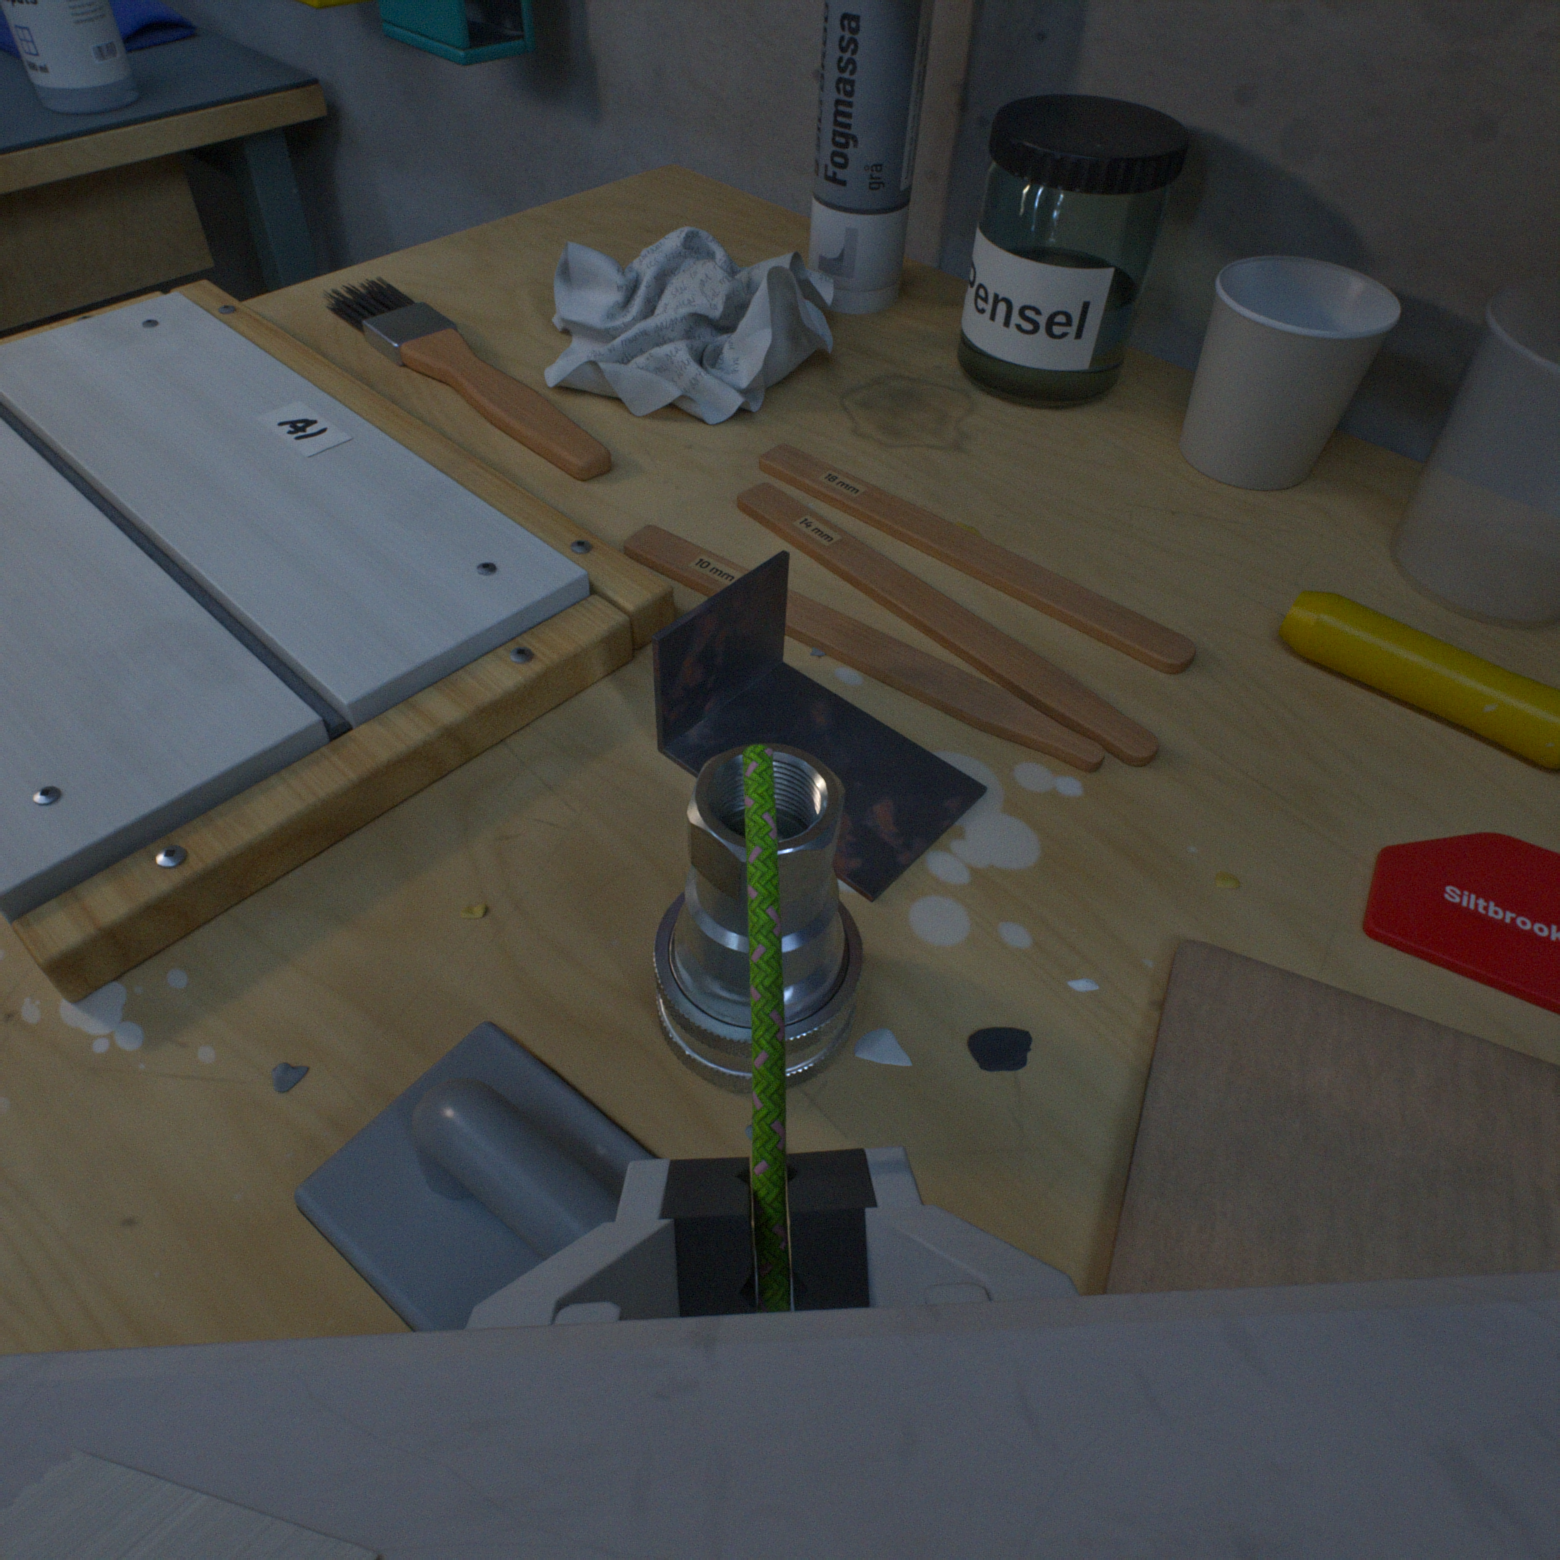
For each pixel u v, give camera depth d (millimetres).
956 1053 296
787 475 476
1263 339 441
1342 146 470
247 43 1046
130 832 308
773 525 451
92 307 1800
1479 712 373
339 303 560
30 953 286
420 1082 273
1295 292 484
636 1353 82
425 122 914
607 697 385
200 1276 252
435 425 503
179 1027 294
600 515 459
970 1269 105
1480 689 372
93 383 467
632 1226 118
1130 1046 299
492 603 376
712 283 514
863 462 493
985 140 580
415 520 407
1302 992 307
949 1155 276
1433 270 470
